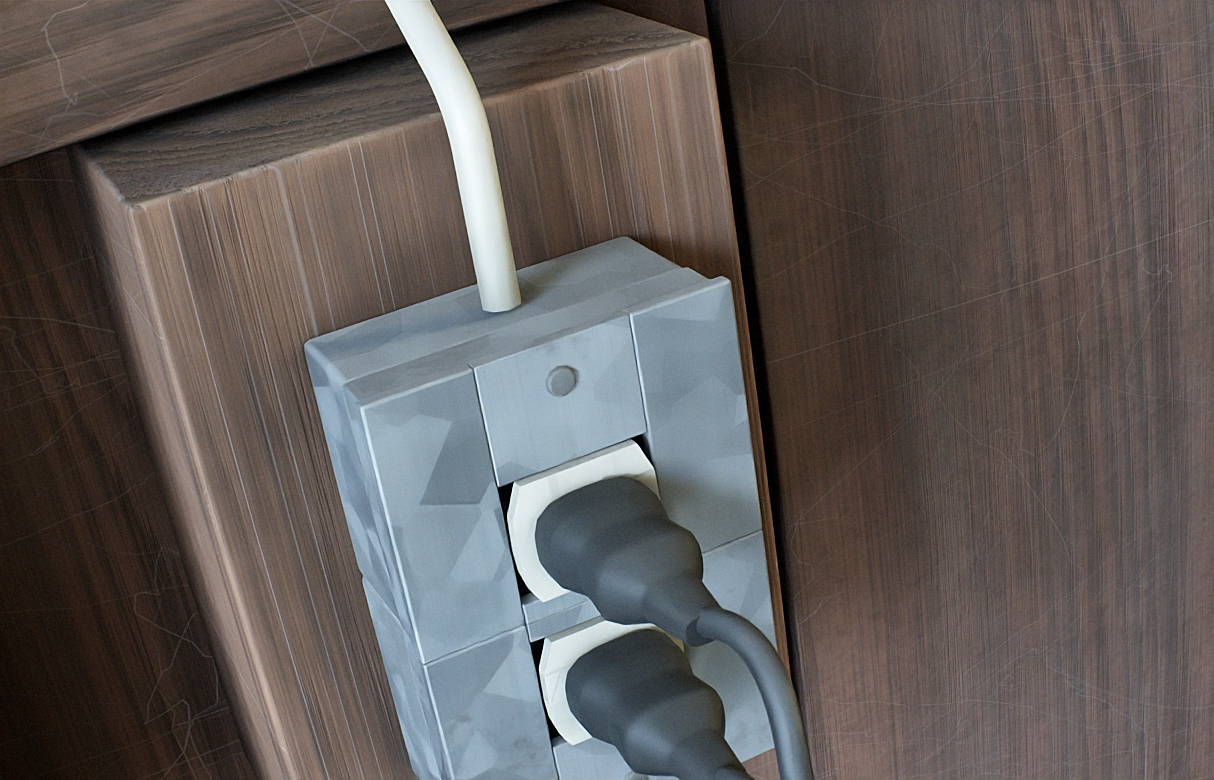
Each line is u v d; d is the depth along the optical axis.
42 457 0.451
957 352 0.586
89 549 0.466
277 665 0.401
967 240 0.571
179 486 0.420
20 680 0.468
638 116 0.396
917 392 0.583
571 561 0.349
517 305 0.371
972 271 0.577
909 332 0.573
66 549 0.462
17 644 0.464
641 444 0.389
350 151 0.368
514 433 0.355
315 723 0.411
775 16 0.510
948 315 0.578
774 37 0.512
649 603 0.333
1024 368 0.603
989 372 0.595
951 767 0.656
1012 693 0.657
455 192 0.382
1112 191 0.595
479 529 0.358
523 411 0.354
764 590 0.399
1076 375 0.616
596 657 0.374
